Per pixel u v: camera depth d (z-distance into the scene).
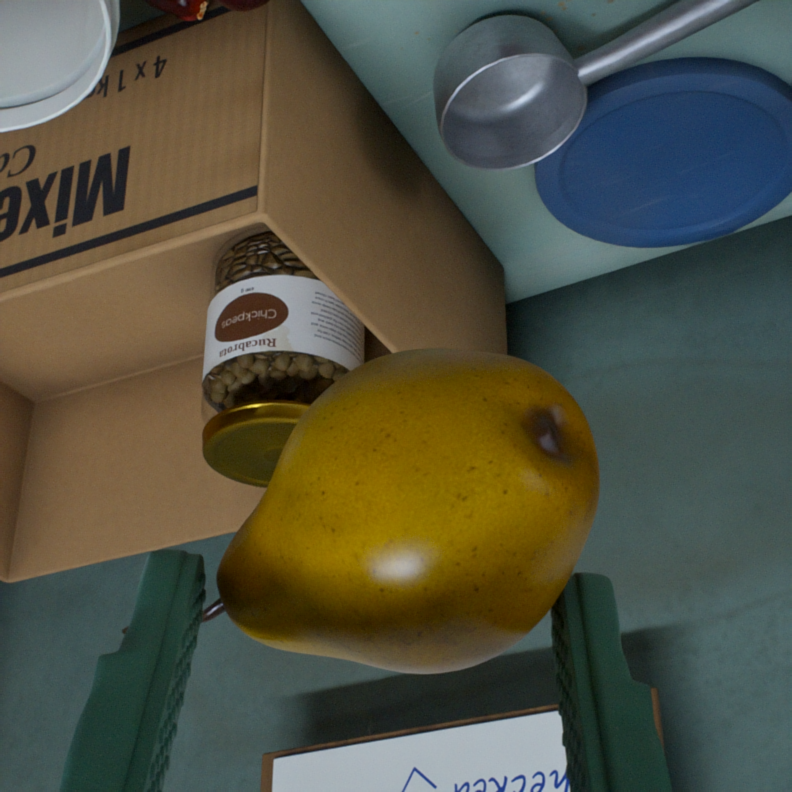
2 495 0.881
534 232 0.773
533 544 0.258
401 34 0.642
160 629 0.267
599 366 0.799
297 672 0.815
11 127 0.539
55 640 0.925
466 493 0.254
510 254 0.791
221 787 0.808
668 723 0.689
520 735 0.678
